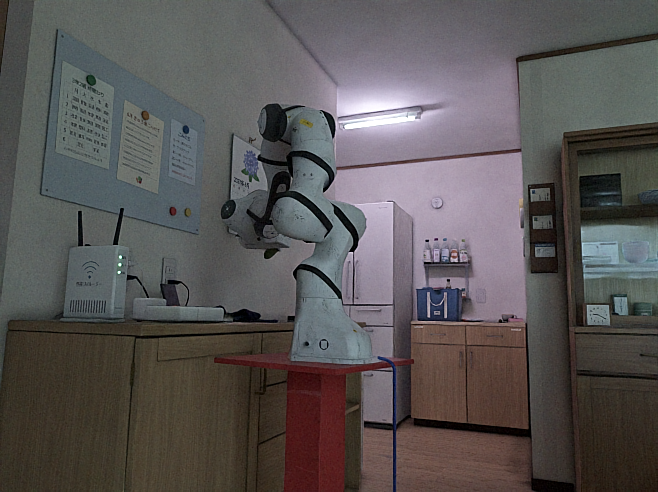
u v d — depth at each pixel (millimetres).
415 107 3883
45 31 1410
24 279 1326
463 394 4230
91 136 1537
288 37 2859
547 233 2892
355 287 4397
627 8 2619
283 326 1729
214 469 1346
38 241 1368
